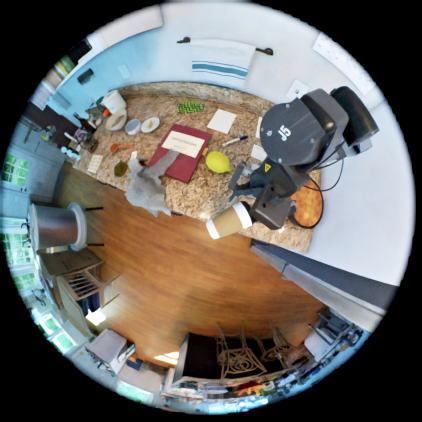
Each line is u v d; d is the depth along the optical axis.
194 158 0.447
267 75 0.272
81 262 0.969
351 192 0.258
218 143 0.482
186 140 0.455
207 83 0.414
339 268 0.247
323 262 0.320
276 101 0.388
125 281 1.280
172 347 1.141
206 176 0.468
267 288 1.270
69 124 0.787
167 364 1.040
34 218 0.293
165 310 1.242
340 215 0.304
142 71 0.337
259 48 0.141
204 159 0.475
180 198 0.460
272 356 0.573
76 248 0.920
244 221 0.251
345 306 0.127
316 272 0.360
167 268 1.307
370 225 0.145
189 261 1.316
